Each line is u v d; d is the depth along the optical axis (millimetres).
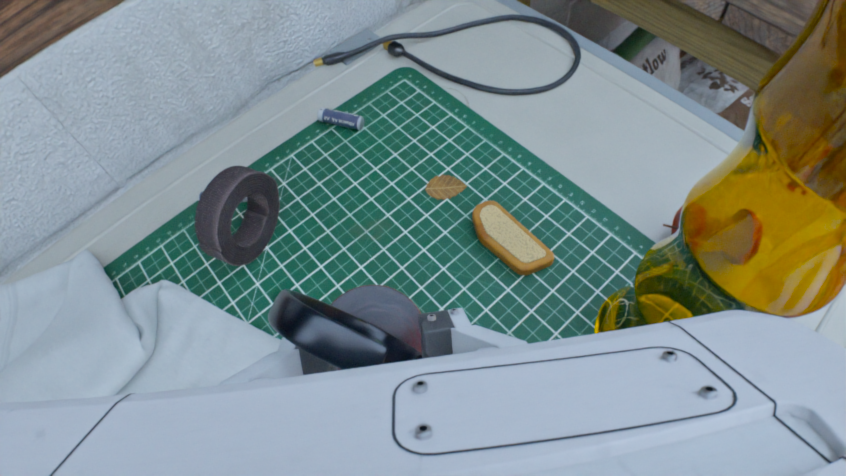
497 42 548
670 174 433
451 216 424
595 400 82
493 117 487
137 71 487
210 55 536
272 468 72
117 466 72
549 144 462
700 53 561
